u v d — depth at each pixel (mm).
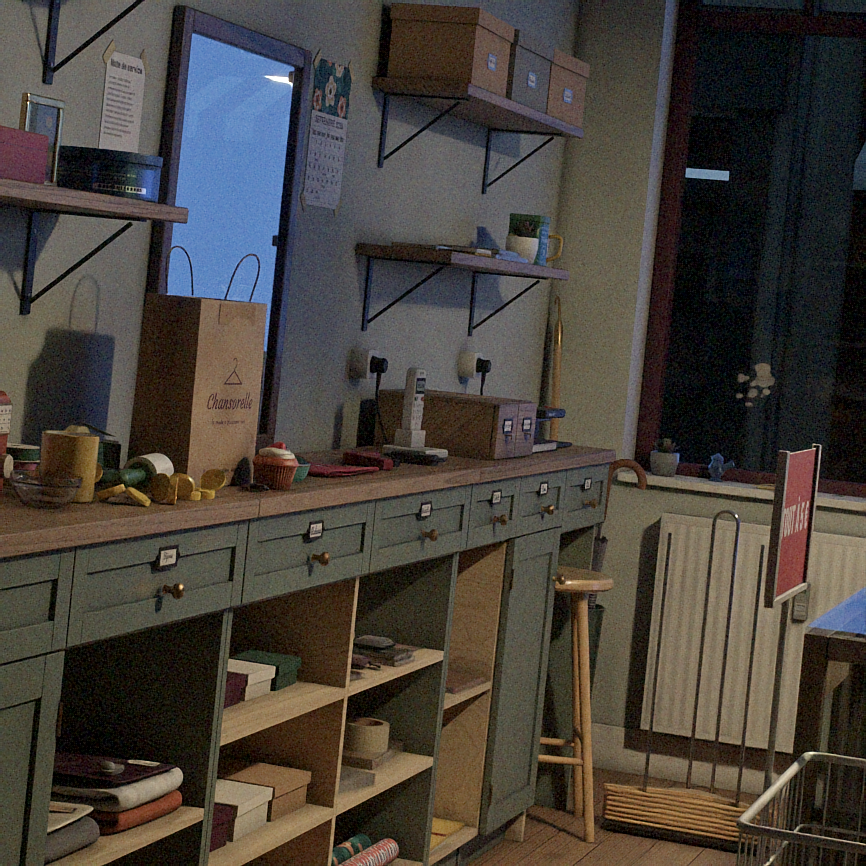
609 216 6515
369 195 5062
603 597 6488
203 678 3615
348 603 4186
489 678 5100
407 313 5384
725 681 6260
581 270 6537
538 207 6361
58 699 3045
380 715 4781
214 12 4191
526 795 5405
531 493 5219
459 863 5142
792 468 2403
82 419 3842
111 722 3665
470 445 5029
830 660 2704
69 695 3691
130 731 3654
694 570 6302
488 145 5844
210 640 3613
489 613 5104
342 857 4593
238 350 3764
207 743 3610
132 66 3891
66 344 3762
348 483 4063
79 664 3686
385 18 5052
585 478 5647
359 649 4526
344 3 4807
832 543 6182
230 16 4260
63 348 3753
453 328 5731
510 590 5102
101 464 3601
